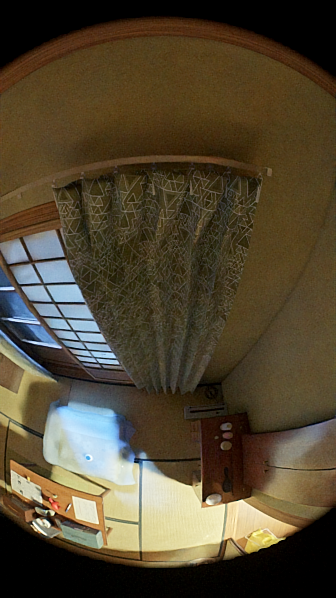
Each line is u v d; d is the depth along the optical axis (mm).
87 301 585
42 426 1249
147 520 525
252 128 272
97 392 1674
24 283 736
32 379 1677
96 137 310
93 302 609
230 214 351
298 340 625
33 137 261
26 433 1113
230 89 190
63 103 205
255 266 612
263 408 810
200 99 231
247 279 661
